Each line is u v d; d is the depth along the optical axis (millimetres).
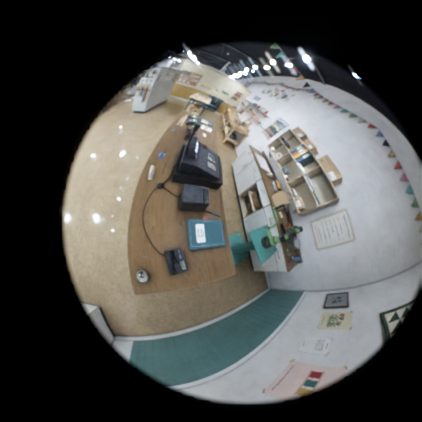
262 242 1303
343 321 424
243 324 974
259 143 2390
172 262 447
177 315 826
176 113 1708
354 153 815
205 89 1918
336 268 1145
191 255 569
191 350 405
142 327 369
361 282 755
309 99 1002
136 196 394
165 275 415
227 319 1122
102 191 442
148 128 1034
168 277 423
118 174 667
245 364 302
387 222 536
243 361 337
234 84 1963
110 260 456
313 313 824
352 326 281
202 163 628
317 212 1457
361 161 759
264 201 1755
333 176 1032
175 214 573
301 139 1359
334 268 1171
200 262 593
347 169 988
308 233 1573
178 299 958
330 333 381
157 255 423
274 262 1572
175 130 686
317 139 1263
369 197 770
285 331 690
